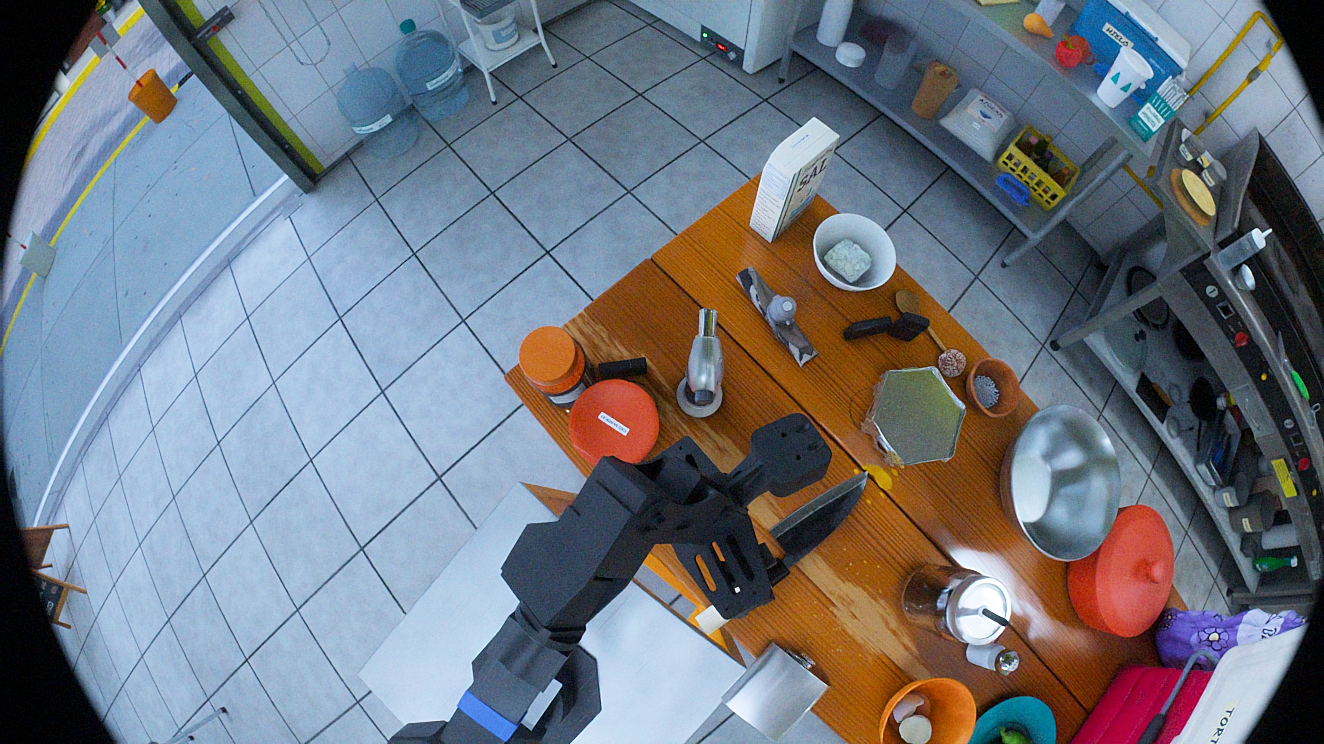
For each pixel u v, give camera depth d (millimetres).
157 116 2109
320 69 1538
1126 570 461
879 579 550
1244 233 805
